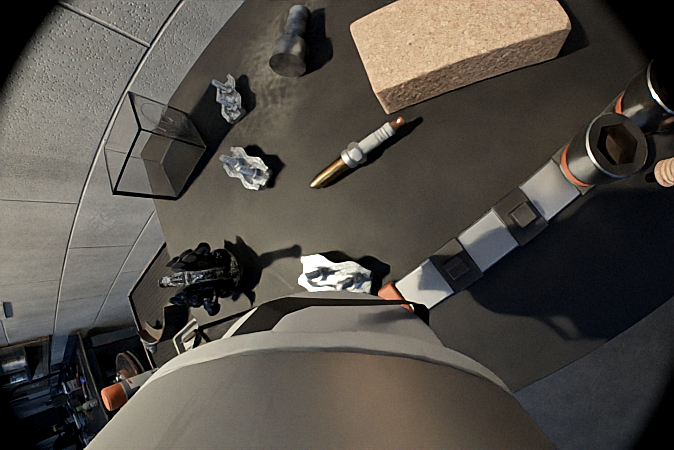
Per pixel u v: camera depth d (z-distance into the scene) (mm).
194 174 252
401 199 158
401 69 124
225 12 296
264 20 209
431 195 149
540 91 116
